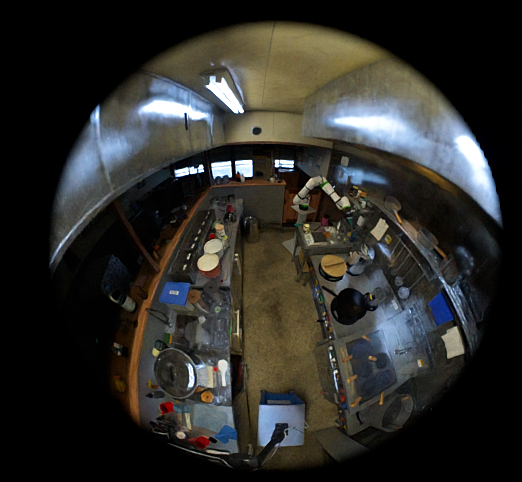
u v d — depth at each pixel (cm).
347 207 142.6
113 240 159.4
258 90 66.6
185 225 136.9
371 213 135.9
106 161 15.7
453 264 34.6
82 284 57.1
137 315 59.8
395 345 71.7
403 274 93.0
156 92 20.2
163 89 22.6
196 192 206.8
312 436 50.1
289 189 247.4
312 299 192.5
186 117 54.3
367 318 107.1
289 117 154.0
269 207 270.2
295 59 23.4
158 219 301.4
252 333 153.5
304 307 183.2
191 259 113.2
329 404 83.1
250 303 184.3
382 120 26.1
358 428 35.0
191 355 56.2
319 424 63.1
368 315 109.3
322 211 271.6
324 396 83.4
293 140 182.6
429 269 64.9
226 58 19.7
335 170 196.4
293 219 297.3
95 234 109.8
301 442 29.4
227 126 153.9
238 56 19.8
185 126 56.9
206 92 54.9
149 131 30.3
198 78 31.5
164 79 18.0
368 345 79.1
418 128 15.1
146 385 33.4
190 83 34.1
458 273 30.8
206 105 77.7
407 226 77.8
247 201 255.3
